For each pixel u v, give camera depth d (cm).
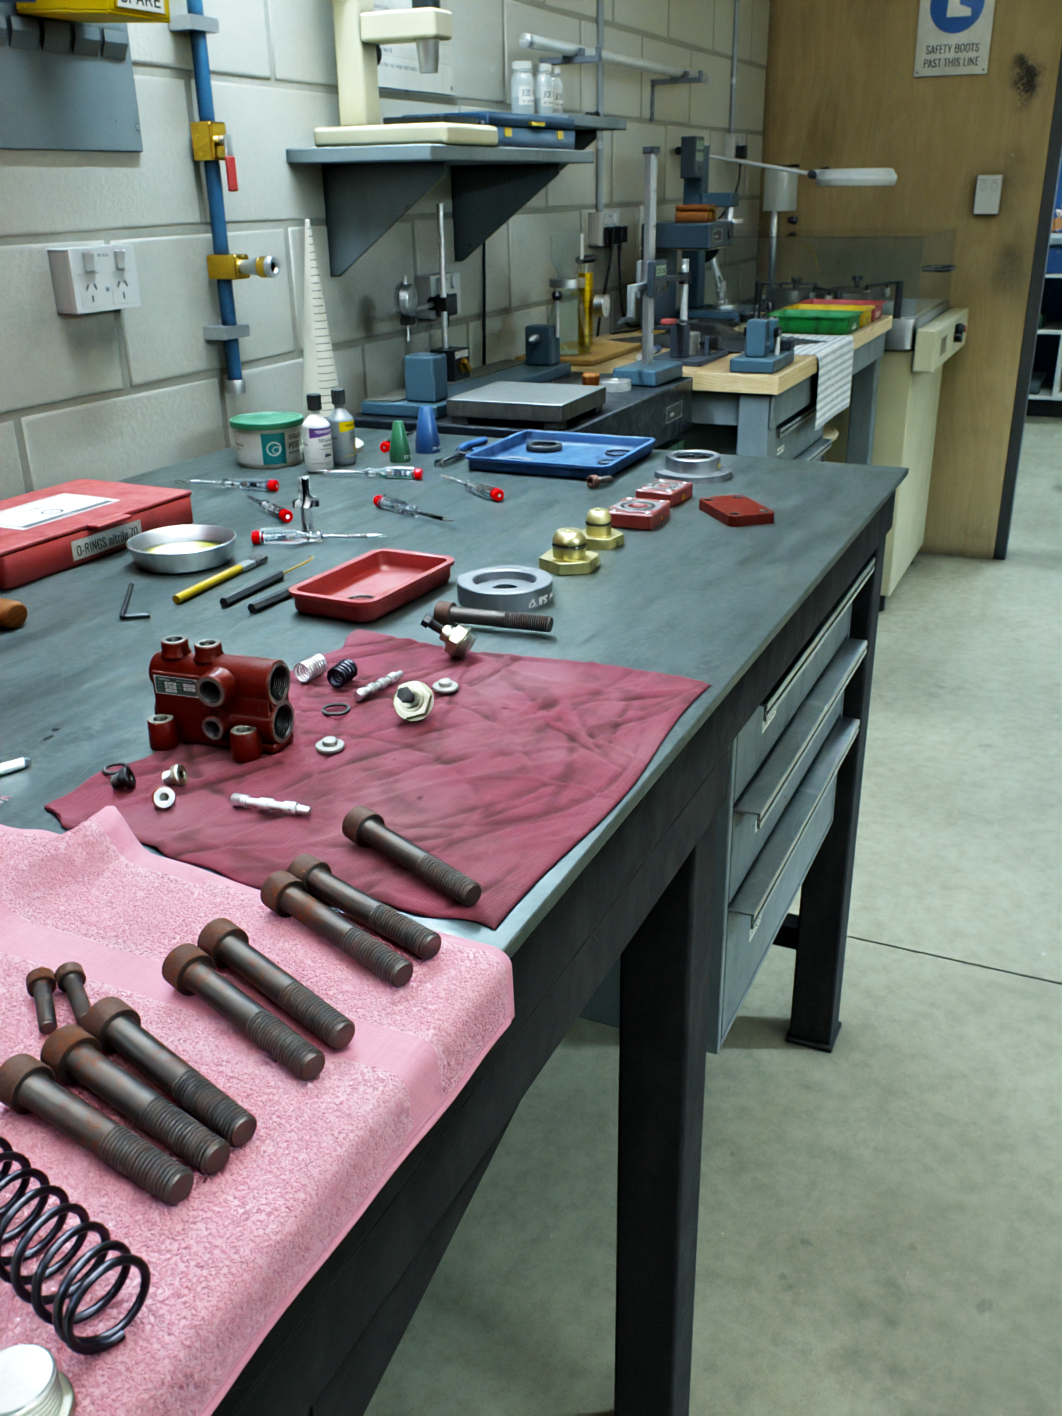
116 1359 40.0
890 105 400.2
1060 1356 141.9
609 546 128.3
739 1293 150.7
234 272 176.3
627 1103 112.5
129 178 163.2
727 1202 164.1
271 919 64.0
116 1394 38.8
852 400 350.3
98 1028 53.2
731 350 275.8
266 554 129.0
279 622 108.7
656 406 224.9
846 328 300.9
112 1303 42.1
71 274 152.4
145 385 171.8
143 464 173.6
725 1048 193.3
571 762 81.1
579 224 295.1
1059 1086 184.0
